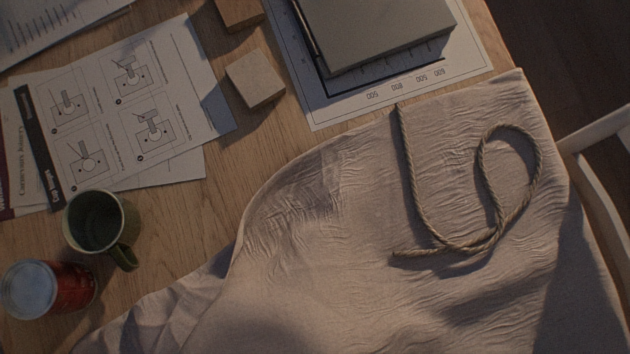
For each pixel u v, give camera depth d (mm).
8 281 539
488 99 696
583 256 642
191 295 564
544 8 1551
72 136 685
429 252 646
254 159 681
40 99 696
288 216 663
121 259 586
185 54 709
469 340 630
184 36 715
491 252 653
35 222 663
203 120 689
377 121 688
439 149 683
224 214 666
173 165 677
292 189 670
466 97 697
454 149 683
